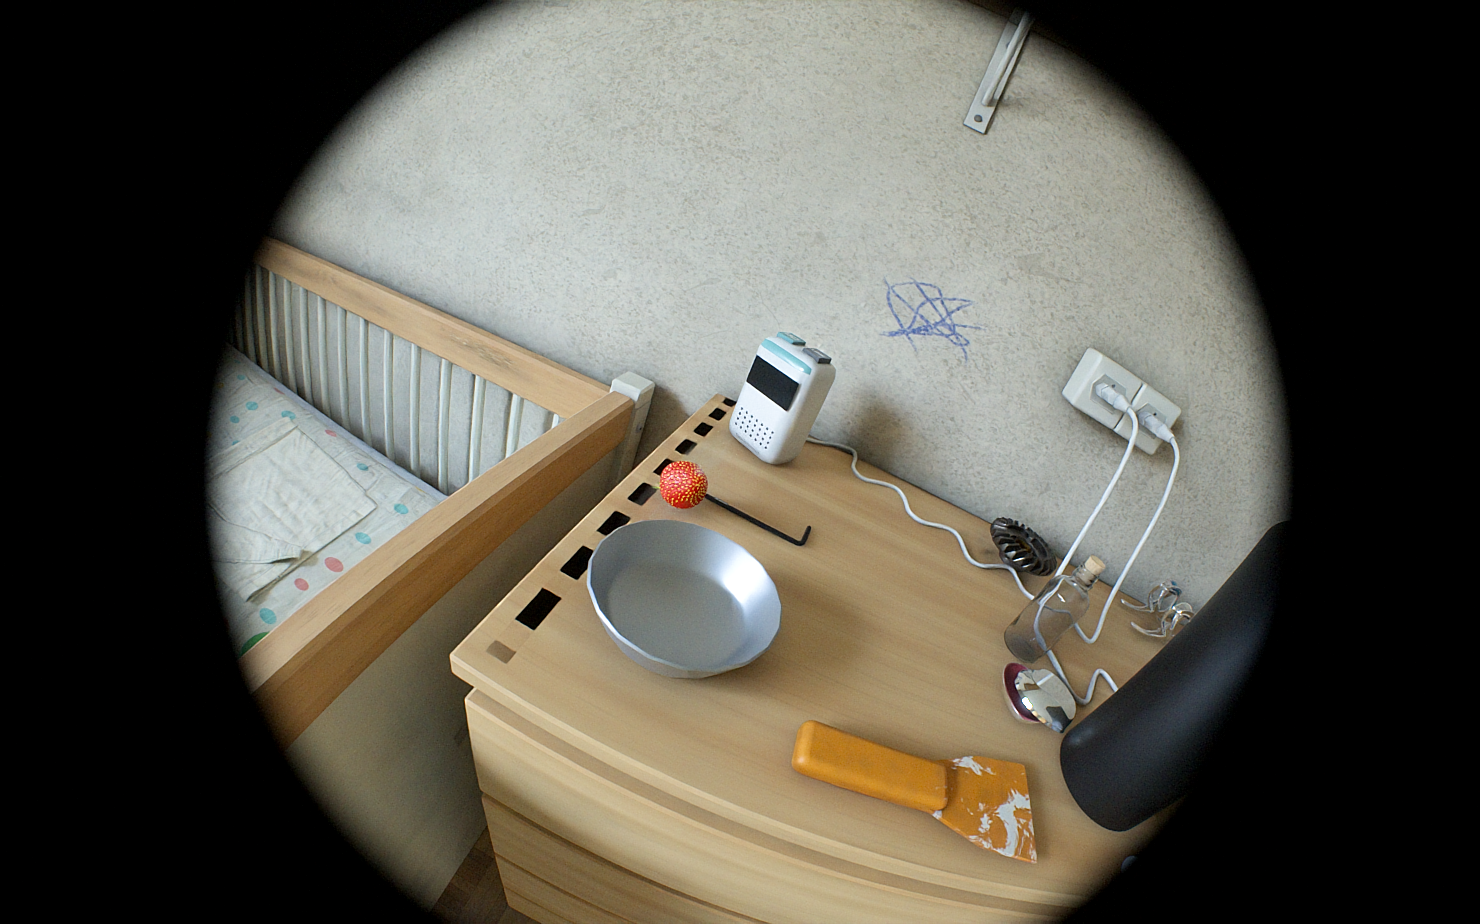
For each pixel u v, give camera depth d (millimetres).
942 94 379
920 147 410
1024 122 369
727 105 434
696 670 222
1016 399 495
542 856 319
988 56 348
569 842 286
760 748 230
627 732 213
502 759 229
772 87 416
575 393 581
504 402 675
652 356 585
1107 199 377
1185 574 516
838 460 535
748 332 543
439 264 600
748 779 213
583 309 579
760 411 451
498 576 418
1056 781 260
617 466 603
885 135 413
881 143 418
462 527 316
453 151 519
